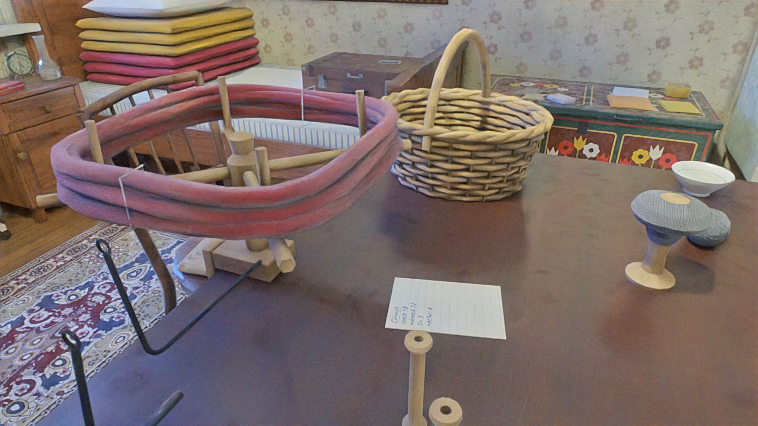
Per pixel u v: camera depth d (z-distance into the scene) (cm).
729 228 69.1
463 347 54.0
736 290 62.6
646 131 194.6
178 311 59.7
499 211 82.0
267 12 300.3
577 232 75.7
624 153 201.7
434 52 219.4
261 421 45.7
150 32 239.6
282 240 45.3
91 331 165.5
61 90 226.6
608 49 237.7
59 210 244.8
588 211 81.8
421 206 83.7
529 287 63.5
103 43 252.3
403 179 90.2
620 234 75.1
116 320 170.5
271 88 73.7
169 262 202.2
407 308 59.8
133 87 113.6
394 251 71.3
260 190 42.2
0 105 203.3
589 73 245.9
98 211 47.2
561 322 57.5
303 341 55.0
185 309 60.1
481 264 68.2
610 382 49.5
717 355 52.6
